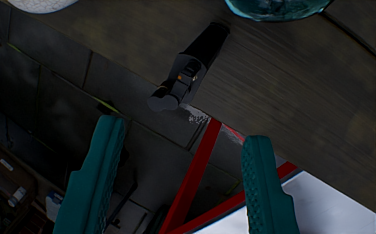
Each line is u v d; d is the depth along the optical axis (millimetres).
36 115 1626
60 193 1427
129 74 1245
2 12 1287
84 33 261
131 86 1276
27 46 1353
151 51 250
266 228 93
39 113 1598
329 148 243
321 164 255
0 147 1437
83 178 97
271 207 100
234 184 1400
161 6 225
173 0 219
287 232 92
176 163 1439
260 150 123
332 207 356
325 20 189
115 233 1455
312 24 194
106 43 260
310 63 211
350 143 233
